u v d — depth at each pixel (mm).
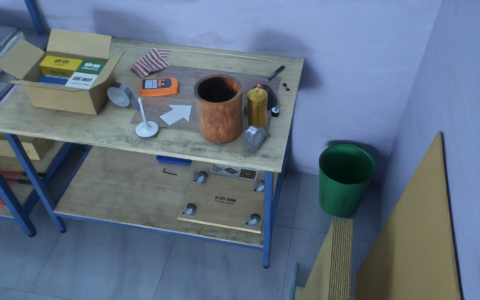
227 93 1774
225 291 2205
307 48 2082
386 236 1810
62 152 2633
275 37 2077
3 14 2331
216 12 2051
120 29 2235
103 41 1940
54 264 2336
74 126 1846
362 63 2079
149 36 2226
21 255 2378
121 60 2144
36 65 1922
